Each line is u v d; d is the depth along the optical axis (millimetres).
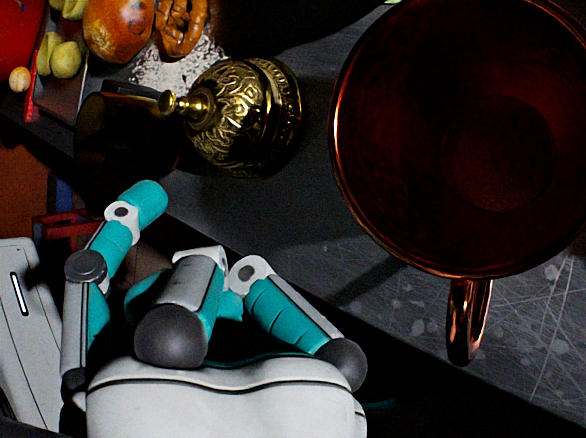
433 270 117
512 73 150
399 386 866
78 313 126
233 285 145
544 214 130
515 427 920
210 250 138
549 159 172
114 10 331
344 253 252
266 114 246
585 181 99
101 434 76
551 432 854
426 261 119
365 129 148
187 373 85
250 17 286
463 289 115
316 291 268
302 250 272
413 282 225
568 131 133
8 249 362
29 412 271
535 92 152
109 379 81
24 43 600
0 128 1968
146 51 377
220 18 306
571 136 130
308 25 254
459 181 203
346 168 137
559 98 129
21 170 2175
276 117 257
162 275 130
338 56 243
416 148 182
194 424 78
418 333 224
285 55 268
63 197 2199
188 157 341
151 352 84
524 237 121
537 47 113
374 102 148
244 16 290
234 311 148
